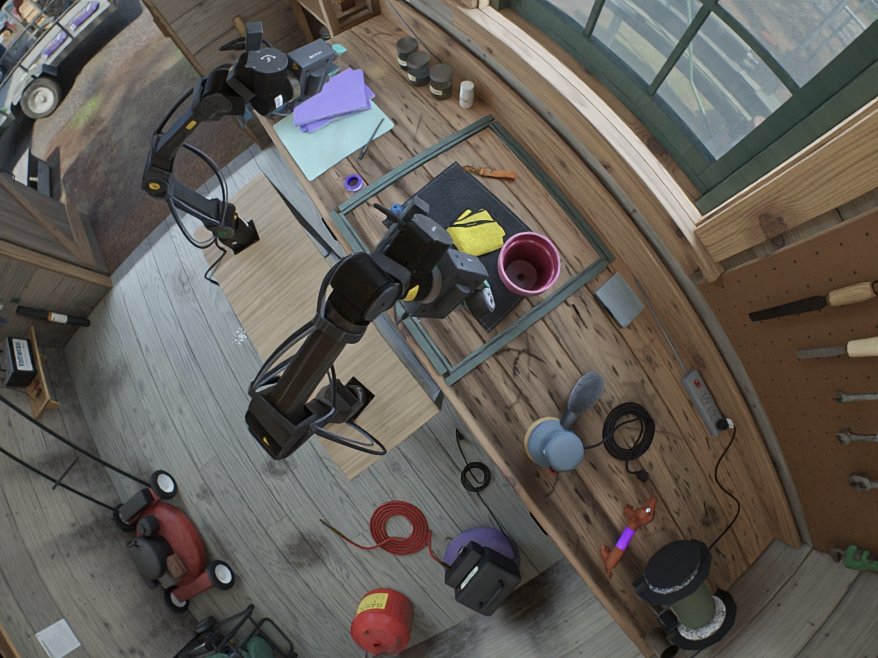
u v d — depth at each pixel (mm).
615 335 866
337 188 922
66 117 2097
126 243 1873
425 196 911
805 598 515
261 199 965
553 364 860
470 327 873
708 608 601
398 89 963
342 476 1697
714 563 778
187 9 878
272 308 924
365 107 915
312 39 1395
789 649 428
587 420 842
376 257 393
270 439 458
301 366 411
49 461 1266
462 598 1271
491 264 886
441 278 477
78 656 701
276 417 431
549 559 1629
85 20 1778
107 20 2323
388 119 944
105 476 1647
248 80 396
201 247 739
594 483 823
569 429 790
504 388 854
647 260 790
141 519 1379
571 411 797
